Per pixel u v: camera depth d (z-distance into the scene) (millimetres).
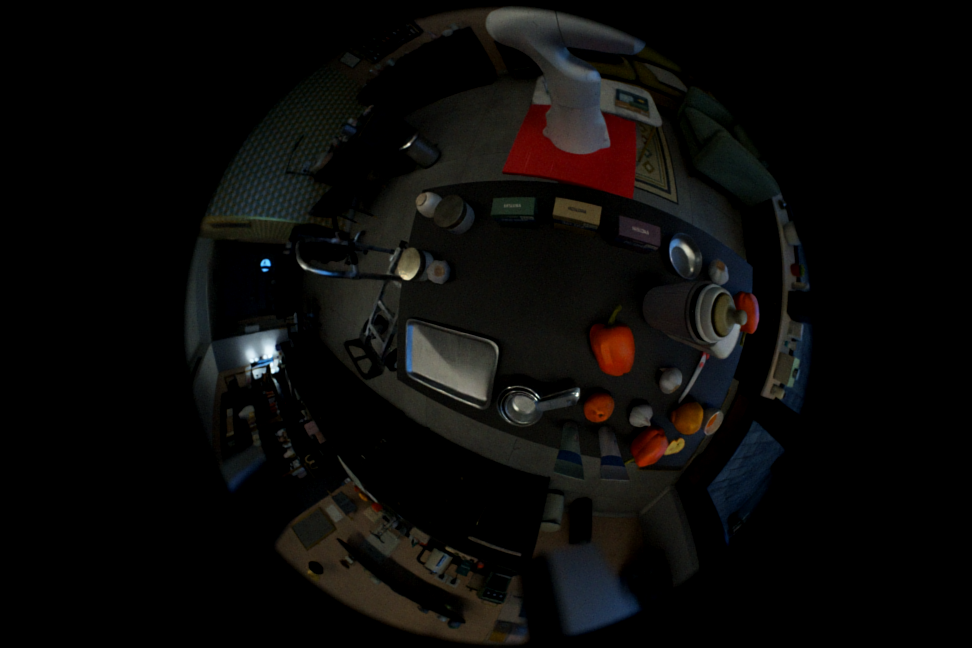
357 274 619
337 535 374
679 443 234
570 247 290
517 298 335
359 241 1672
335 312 2069
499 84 827
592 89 108
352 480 935
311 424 994
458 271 369
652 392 264
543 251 307
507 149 993
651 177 685
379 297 1209
